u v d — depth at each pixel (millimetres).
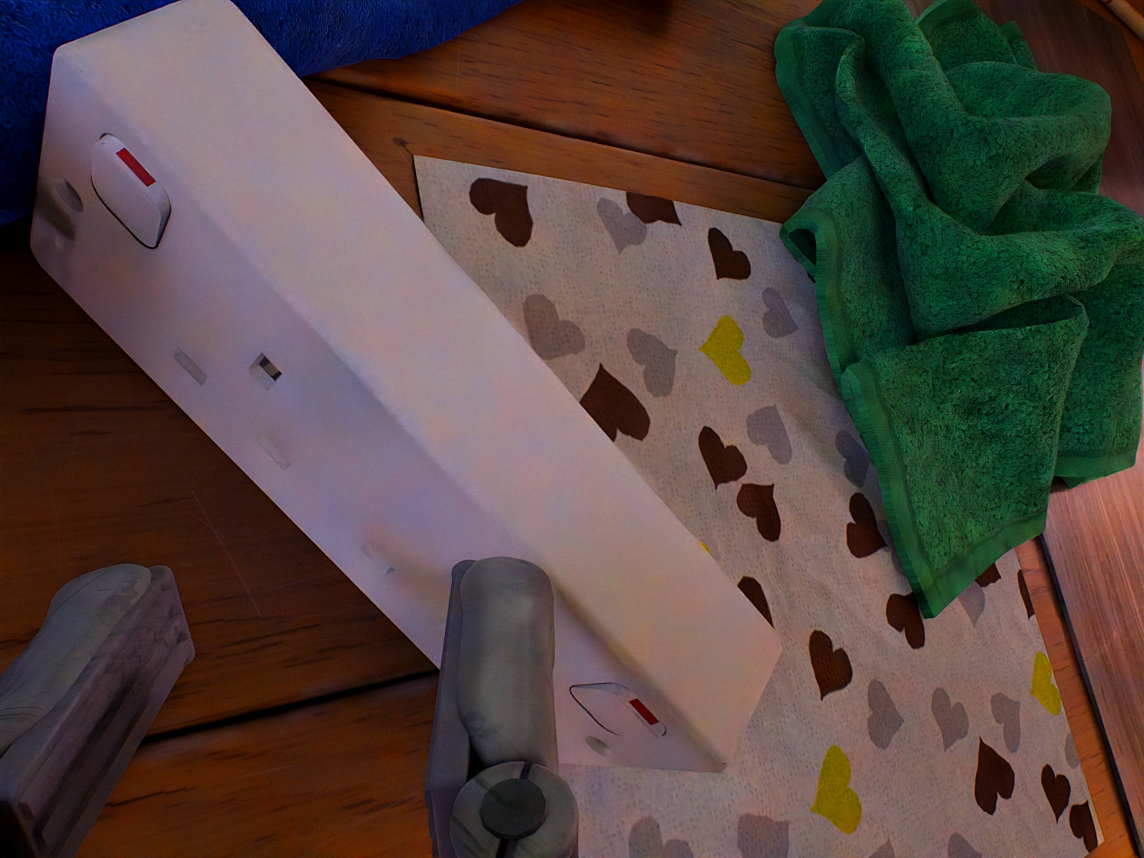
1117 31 680
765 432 282
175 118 121
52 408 162
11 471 155
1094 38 636
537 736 86
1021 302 309
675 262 280
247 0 174
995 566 342
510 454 137
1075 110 346
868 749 267
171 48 123
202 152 122
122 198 130
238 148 125
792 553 273
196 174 120
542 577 108
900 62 337
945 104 322
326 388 135
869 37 351
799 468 287
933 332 325
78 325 169
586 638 141
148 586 108
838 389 313
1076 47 603
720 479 263
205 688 163
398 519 151
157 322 153
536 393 143
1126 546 414
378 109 228
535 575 108
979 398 327
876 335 321
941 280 312
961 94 399
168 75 122
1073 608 366
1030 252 307
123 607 103
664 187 290
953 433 328
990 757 303
